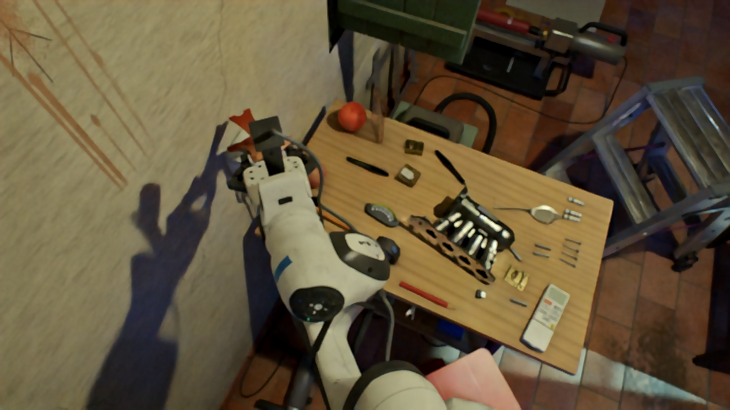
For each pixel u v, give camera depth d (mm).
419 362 1825
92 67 580
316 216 666
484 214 1161
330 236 644
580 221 1241
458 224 1185
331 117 1389
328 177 1291
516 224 1234
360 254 628
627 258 2047
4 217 545
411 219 1187
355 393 504
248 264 1390
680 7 2820
